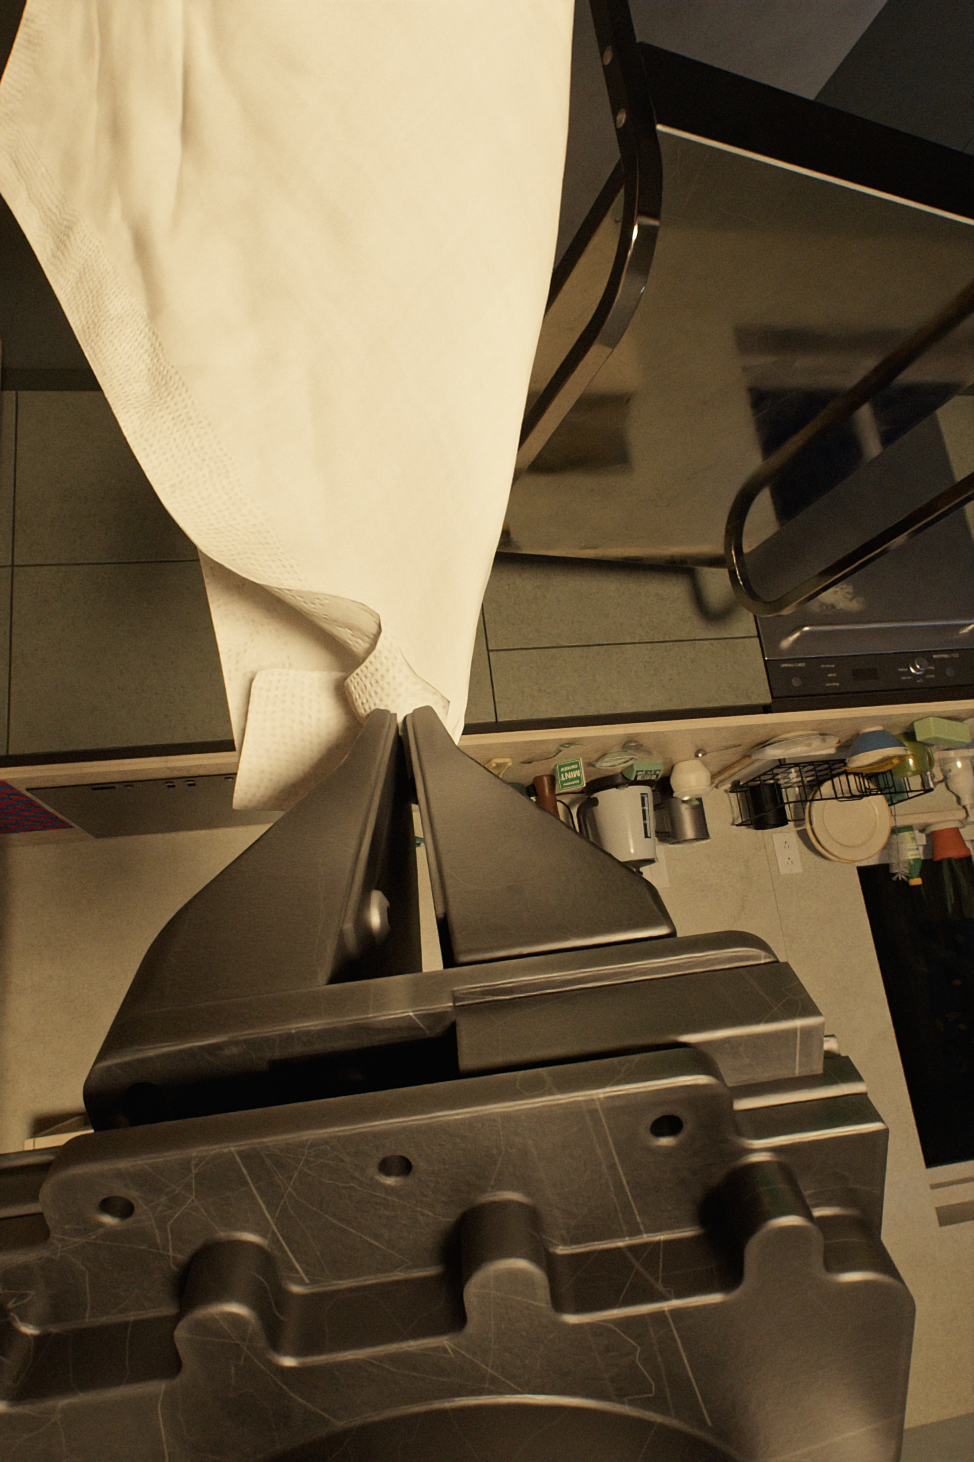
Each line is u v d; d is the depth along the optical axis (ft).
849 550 6.702
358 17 0.545
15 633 5.477
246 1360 0.206
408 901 0.431
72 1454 0.212
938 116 5.166
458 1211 0.219
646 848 7.078
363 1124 0.207
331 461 0.540
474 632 0.521
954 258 3.033
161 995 0.260
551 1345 0.213
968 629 6.666
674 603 6.318
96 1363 0.212
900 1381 0.229
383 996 0.249
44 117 0.712
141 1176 0.207
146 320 0.594
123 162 0.637
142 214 0.618
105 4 0.658
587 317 3.093
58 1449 0.211
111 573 5.688
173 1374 0.207
